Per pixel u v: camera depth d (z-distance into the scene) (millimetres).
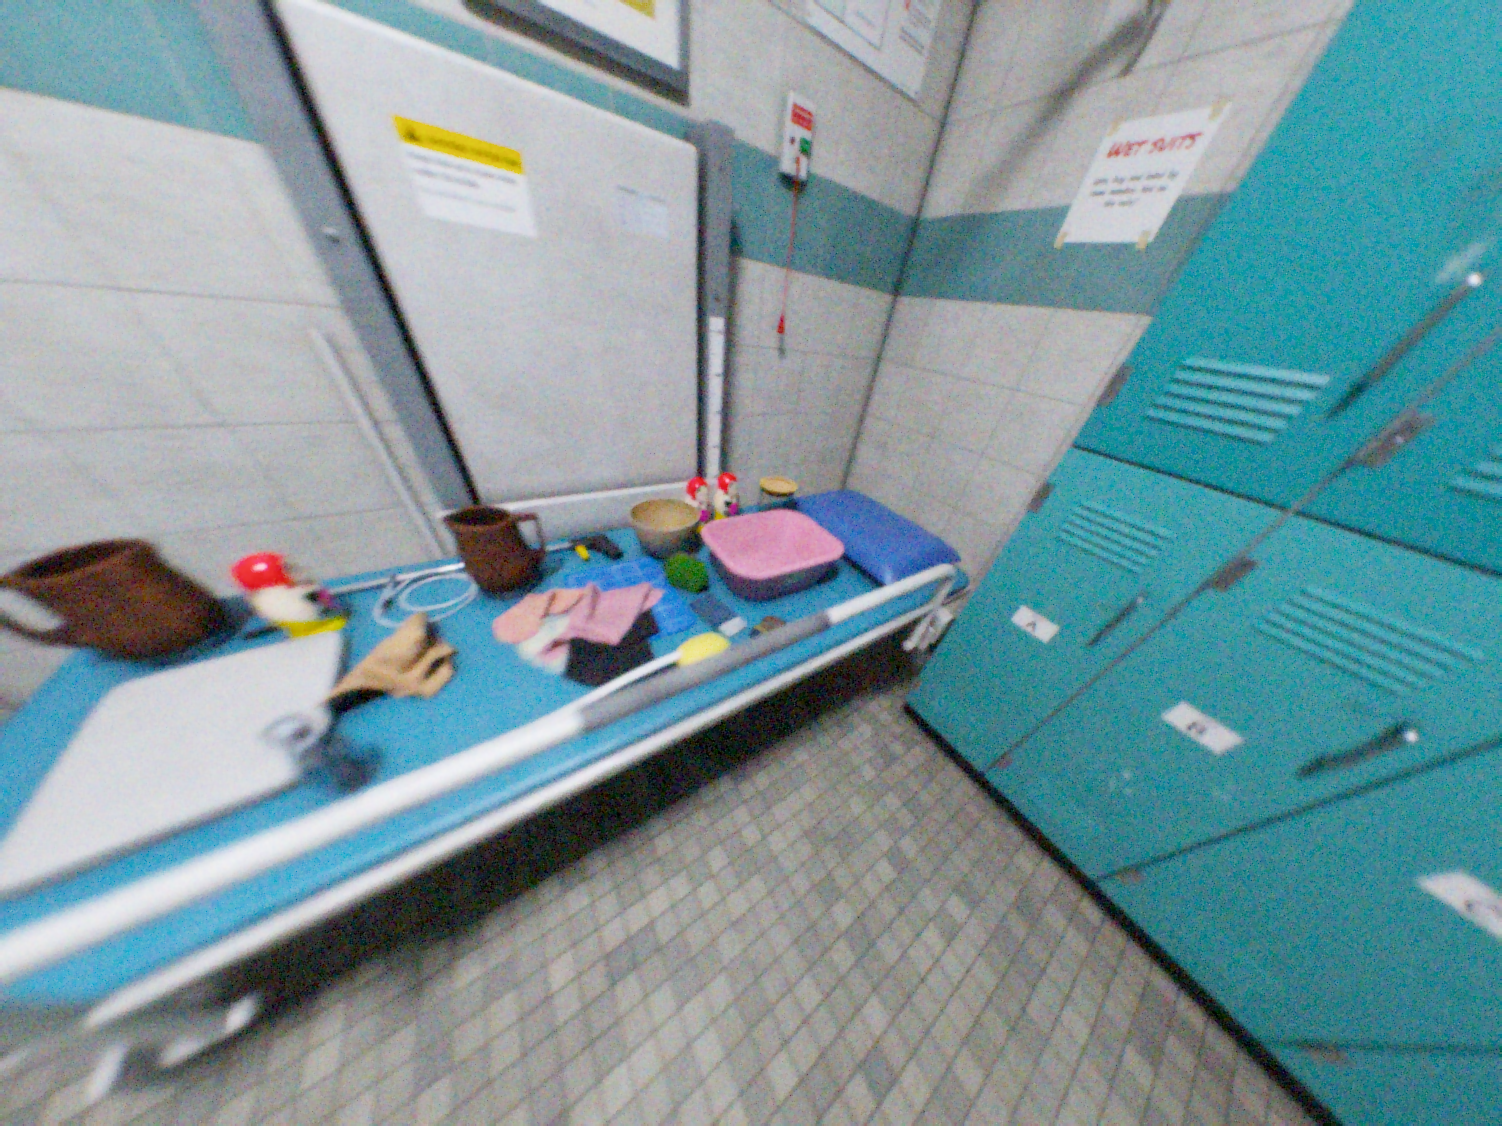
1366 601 458
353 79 487
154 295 553
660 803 975
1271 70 627
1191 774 648
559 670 635
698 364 991
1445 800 447
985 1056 693
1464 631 410
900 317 1309
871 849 950
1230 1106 678
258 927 316
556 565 869
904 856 947
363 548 882
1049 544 736
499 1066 618
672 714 596
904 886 895
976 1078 671
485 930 745
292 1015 630
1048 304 965
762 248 978
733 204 887
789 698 1295
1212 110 685
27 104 435
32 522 607
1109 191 821
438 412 783
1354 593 463
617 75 674
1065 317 945
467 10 557
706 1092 623
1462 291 346
